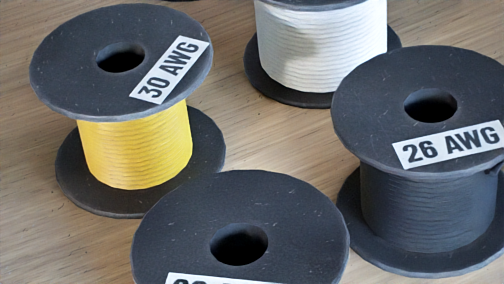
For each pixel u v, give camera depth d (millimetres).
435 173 273
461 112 287
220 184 276
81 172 334
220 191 275
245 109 350
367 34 341
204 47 313
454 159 276
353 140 283
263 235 266
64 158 338
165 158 323
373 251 304
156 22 322
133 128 311
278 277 255
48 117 354
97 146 319
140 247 264
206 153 335
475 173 287
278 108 349
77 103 301
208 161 333
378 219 303
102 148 319
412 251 303
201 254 262
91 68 311
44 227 322
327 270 255
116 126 310
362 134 285
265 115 347
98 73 309
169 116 316
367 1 333
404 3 380
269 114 347
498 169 290
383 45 353
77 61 313
